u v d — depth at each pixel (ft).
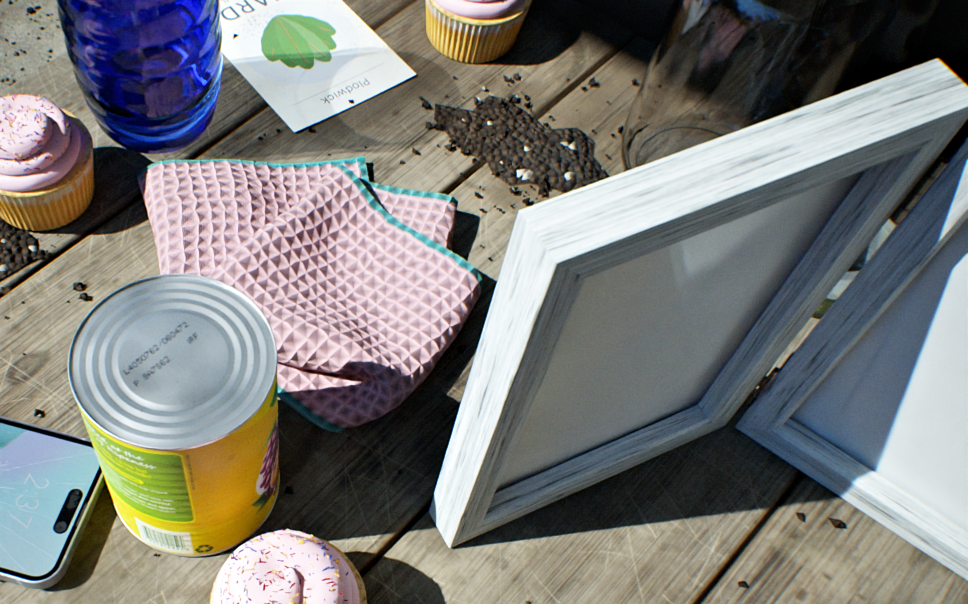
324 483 1.495
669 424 1.495
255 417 1.175
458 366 1.601
